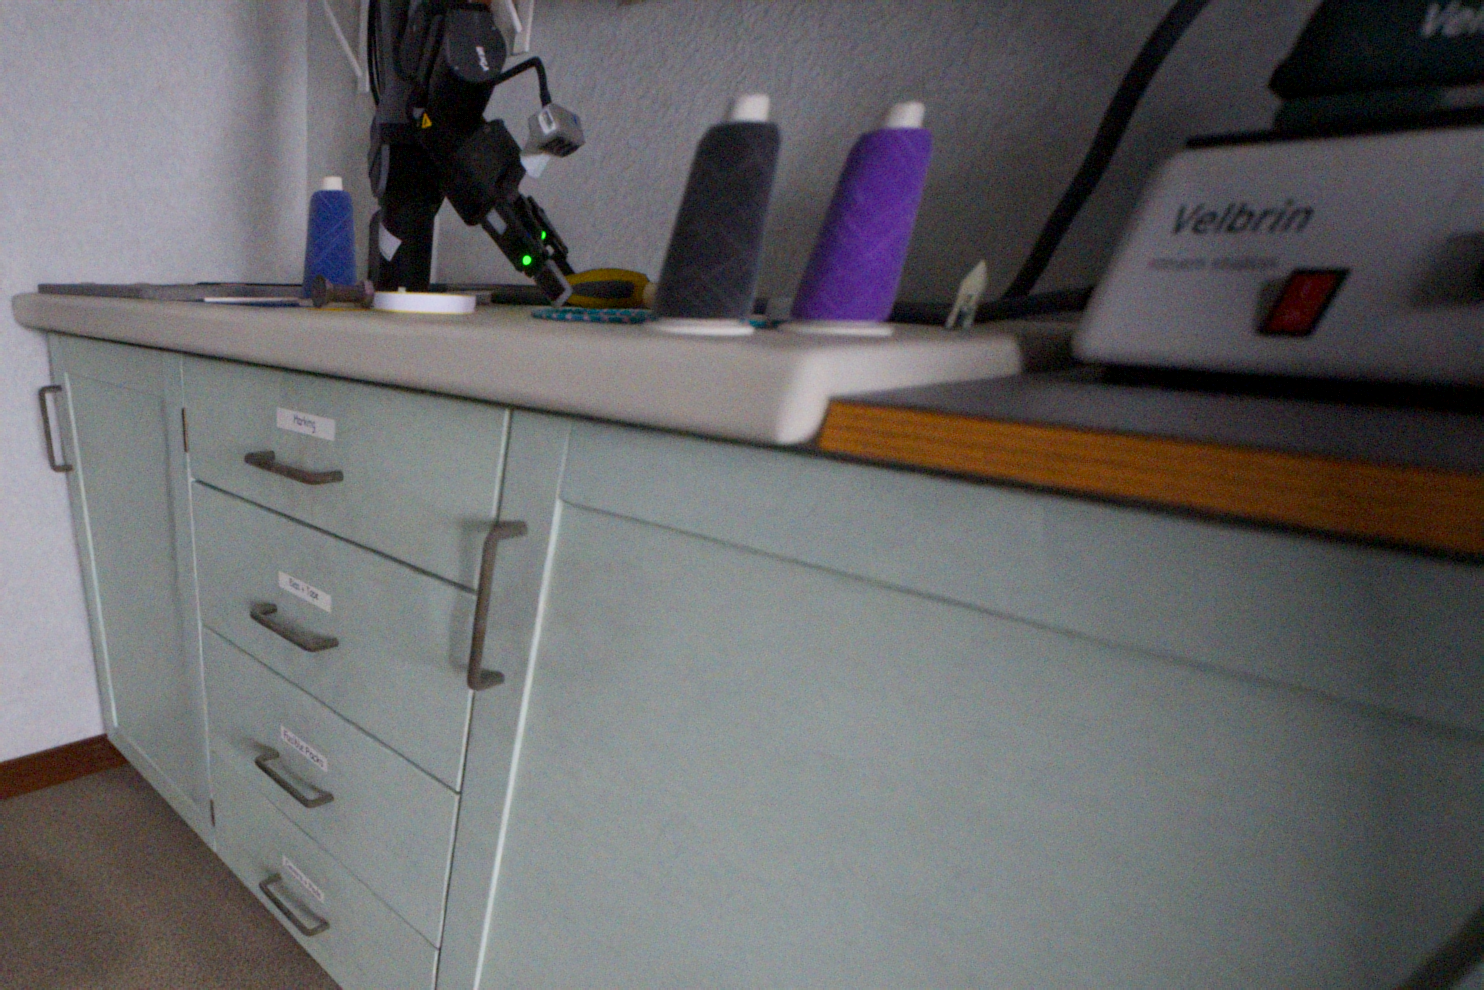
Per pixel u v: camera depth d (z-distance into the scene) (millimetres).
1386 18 346
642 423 449
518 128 1045
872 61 736
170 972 1217
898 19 713
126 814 1572
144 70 1200
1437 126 339
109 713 1571
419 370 564
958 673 391
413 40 775
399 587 716
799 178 808
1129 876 360
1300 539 288
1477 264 336
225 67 1258
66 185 1209
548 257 758
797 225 822
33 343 1279
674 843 559
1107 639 338
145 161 1254
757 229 425
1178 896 348
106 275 1295
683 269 439
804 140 796
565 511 552
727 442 445
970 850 409
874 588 410
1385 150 347
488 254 1140
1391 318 357
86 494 1328
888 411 361
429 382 563
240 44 1255
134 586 1272
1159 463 297
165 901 1355
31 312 1161
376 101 965
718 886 540
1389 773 290
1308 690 297
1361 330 364
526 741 650
